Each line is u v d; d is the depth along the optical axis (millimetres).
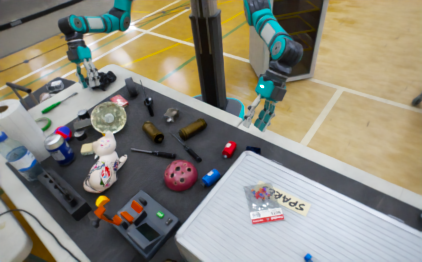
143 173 898
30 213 829
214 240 560
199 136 998
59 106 1248
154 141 973
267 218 583
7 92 2824
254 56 2487
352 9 3425
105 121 1071
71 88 1354
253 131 992
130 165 929
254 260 522
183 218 762
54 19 4378
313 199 604
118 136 1045
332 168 836
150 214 750
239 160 707
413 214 702
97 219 649
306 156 882
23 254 763
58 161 937
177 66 2837
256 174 671
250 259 525
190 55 2984
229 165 884
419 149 1733
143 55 3108
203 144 966
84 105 1232
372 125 1928
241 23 3471
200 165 897
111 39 3548
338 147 1814
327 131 1932
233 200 623
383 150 1756
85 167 945
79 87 1353
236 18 3611
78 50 961
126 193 846
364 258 506
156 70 2824
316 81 2383
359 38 2864
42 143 965
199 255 539
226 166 882
